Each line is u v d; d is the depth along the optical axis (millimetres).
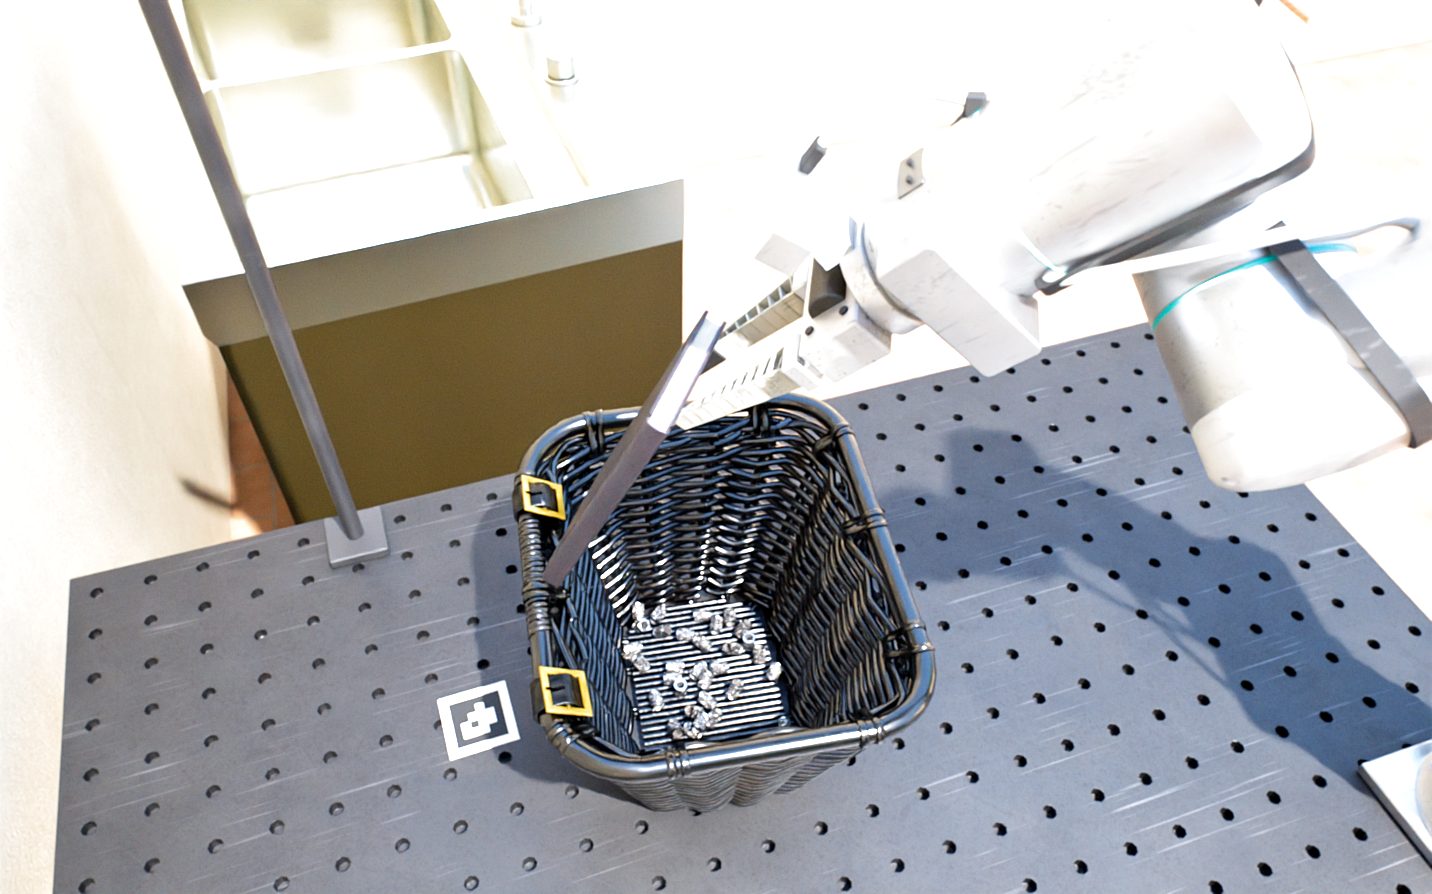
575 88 1508
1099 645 1096
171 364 1956
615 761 759
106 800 970
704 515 1046
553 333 1481
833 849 953
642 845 952
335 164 1677
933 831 966
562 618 864
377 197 1684
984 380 1343
